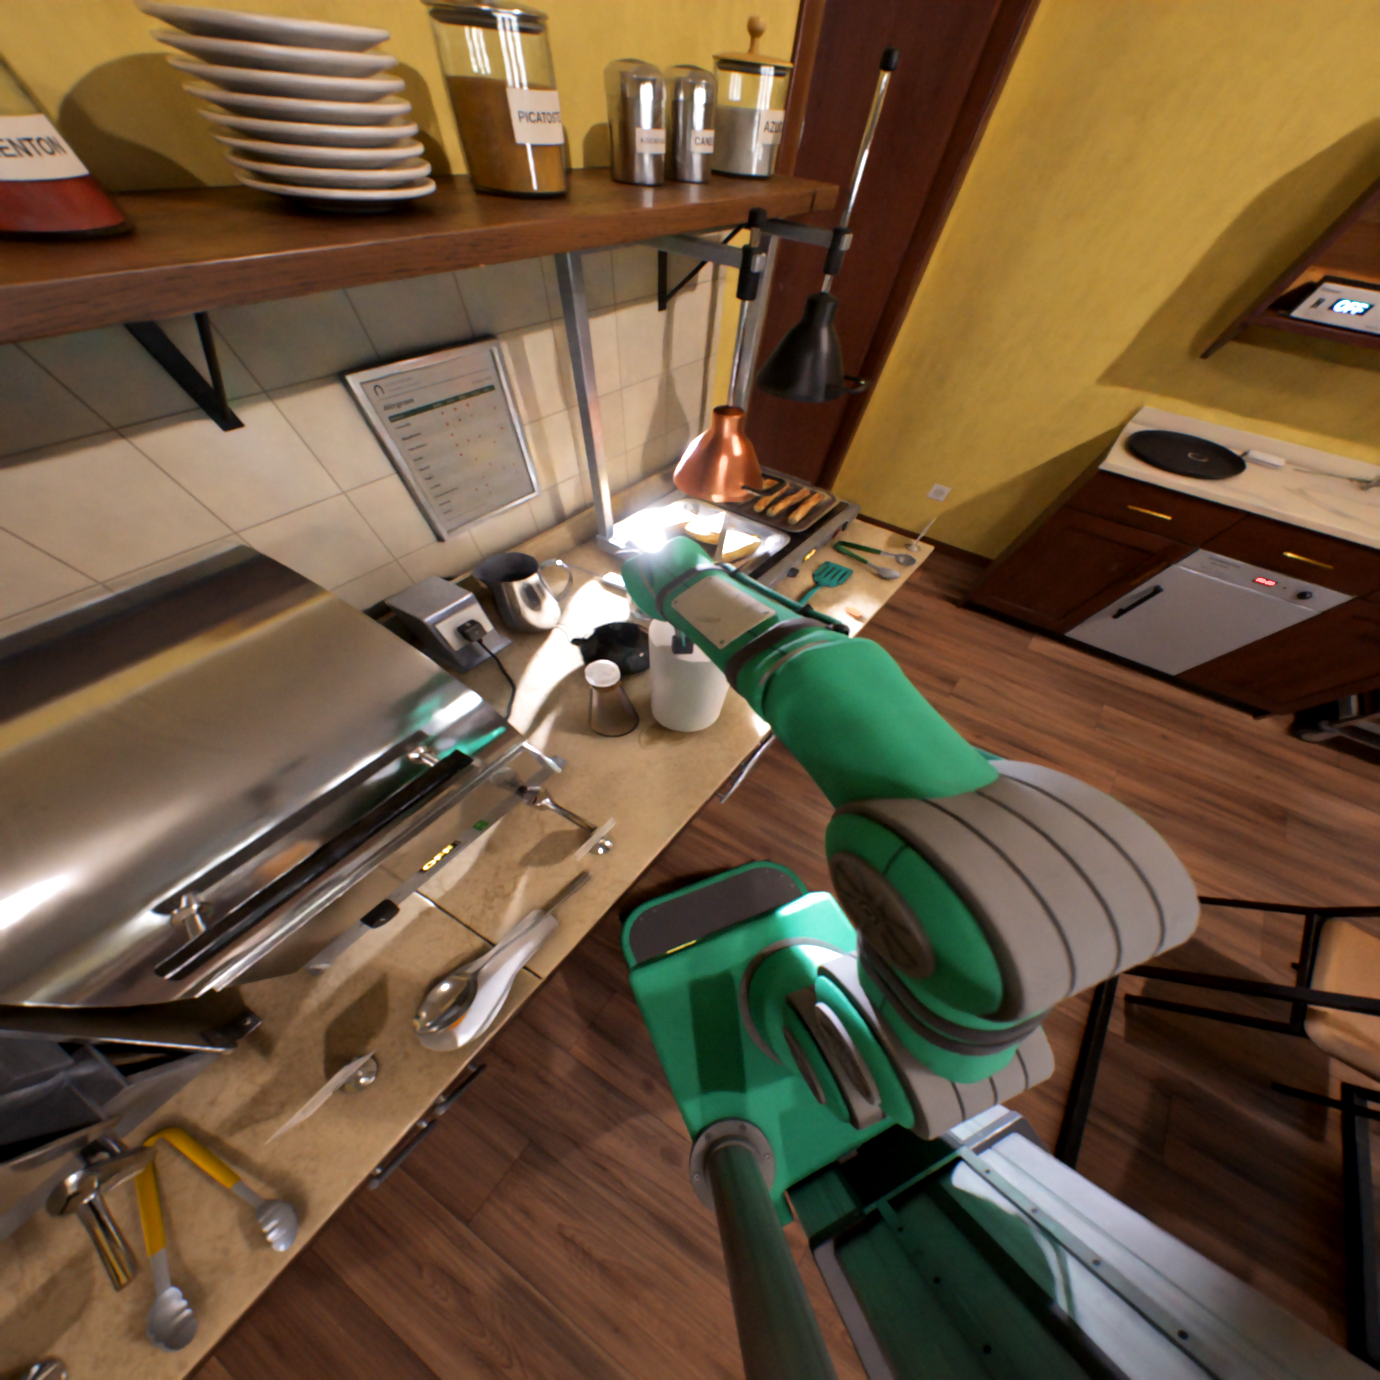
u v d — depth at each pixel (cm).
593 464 85.3
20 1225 42.6
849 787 20.7
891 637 214.7
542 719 80.5
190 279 29.7
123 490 48.9
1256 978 140.3
